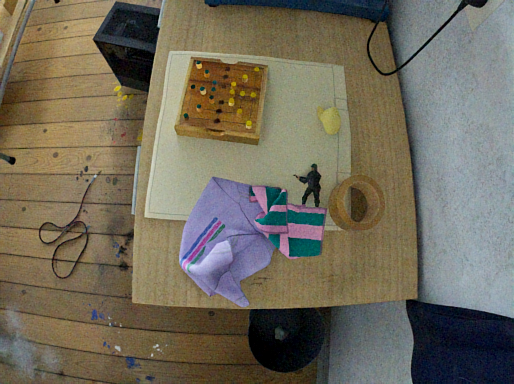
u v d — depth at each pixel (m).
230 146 0.570
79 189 1.306
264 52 0.616
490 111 0.379
